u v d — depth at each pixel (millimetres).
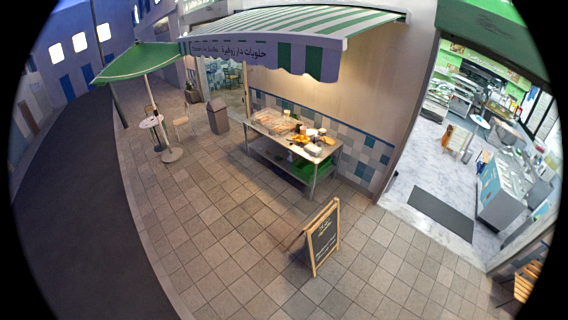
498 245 1934
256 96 3831
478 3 754
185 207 2804
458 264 1912
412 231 2462
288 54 1071
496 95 4504
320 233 1806
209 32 1649
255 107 4044
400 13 1338
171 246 2274
